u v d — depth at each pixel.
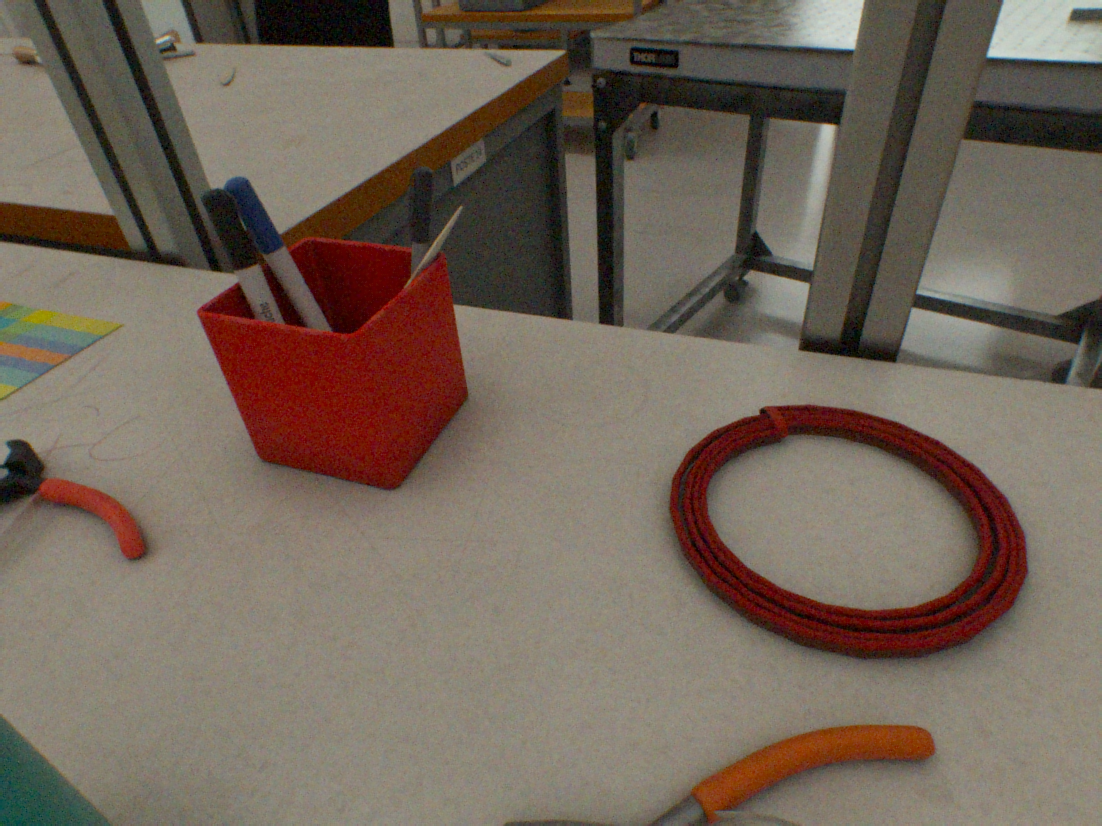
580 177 2.941
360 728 0.269
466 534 0.345
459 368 0.414
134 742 0.271
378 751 0.262
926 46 0.362
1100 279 2.018
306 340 0.324
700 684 0.275
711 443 0.381
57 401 0.458
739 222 1.981
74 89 0.549
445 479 0.377
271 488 0.380
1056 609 0.293
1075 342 1.643
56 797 0.173
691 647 0.288
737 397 0.419
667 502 0.354
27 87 1.221
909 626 0.280
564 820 0.230
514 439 0.401
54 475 0.399
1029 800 0.237
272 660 0.295
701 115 3.536
